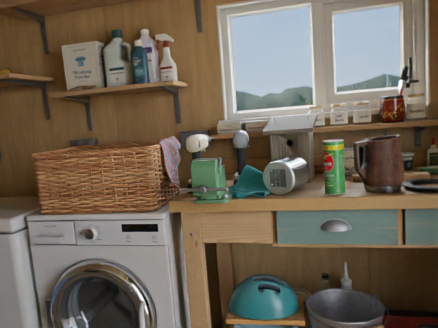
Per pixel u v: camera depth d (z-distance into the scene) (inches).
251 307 61.56
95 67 78.39
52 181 64.28
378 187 51.79
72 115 86.79
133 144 75.09
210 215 58.51
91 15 82.08
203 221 58.94
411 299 74.49
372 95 73.17
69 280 63.40
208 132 78.58
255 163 76.92
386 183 51.24
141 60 73.53
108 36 81.84
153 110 81.82
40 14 83.16
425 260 72.80
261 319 61.08
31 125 89.84
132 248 61.68
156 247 60.58
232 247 82.02
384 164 51.02
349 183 60.03
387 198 50.22
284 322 60.63
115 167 61.29
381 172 51.06
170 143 66.43
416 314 71.87
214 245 82.97
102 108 84.69
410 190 52.30
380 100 68.17
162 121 81.69
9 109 90.67
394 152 50.93
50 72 86.54
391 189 51.47
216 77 77.44
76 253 64.46
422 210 50.45
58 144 88.81
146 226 60.25
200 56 77.61
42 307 67.91
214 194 51.47
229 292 80.05
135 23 79.94
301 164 56.95
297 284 79.69
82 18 82.69
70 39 84.12
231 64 78.88
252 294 62.01
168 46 74.64
